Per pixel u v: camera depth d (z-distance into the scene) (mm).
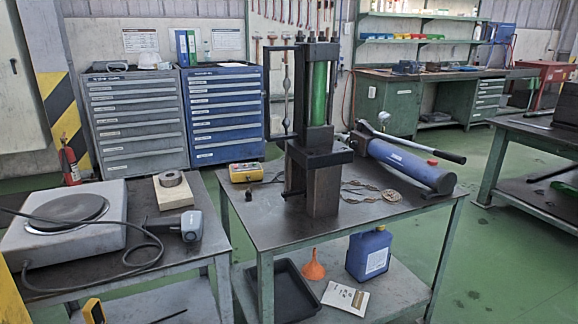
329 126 1010
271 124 960
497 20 5030
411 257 1969
